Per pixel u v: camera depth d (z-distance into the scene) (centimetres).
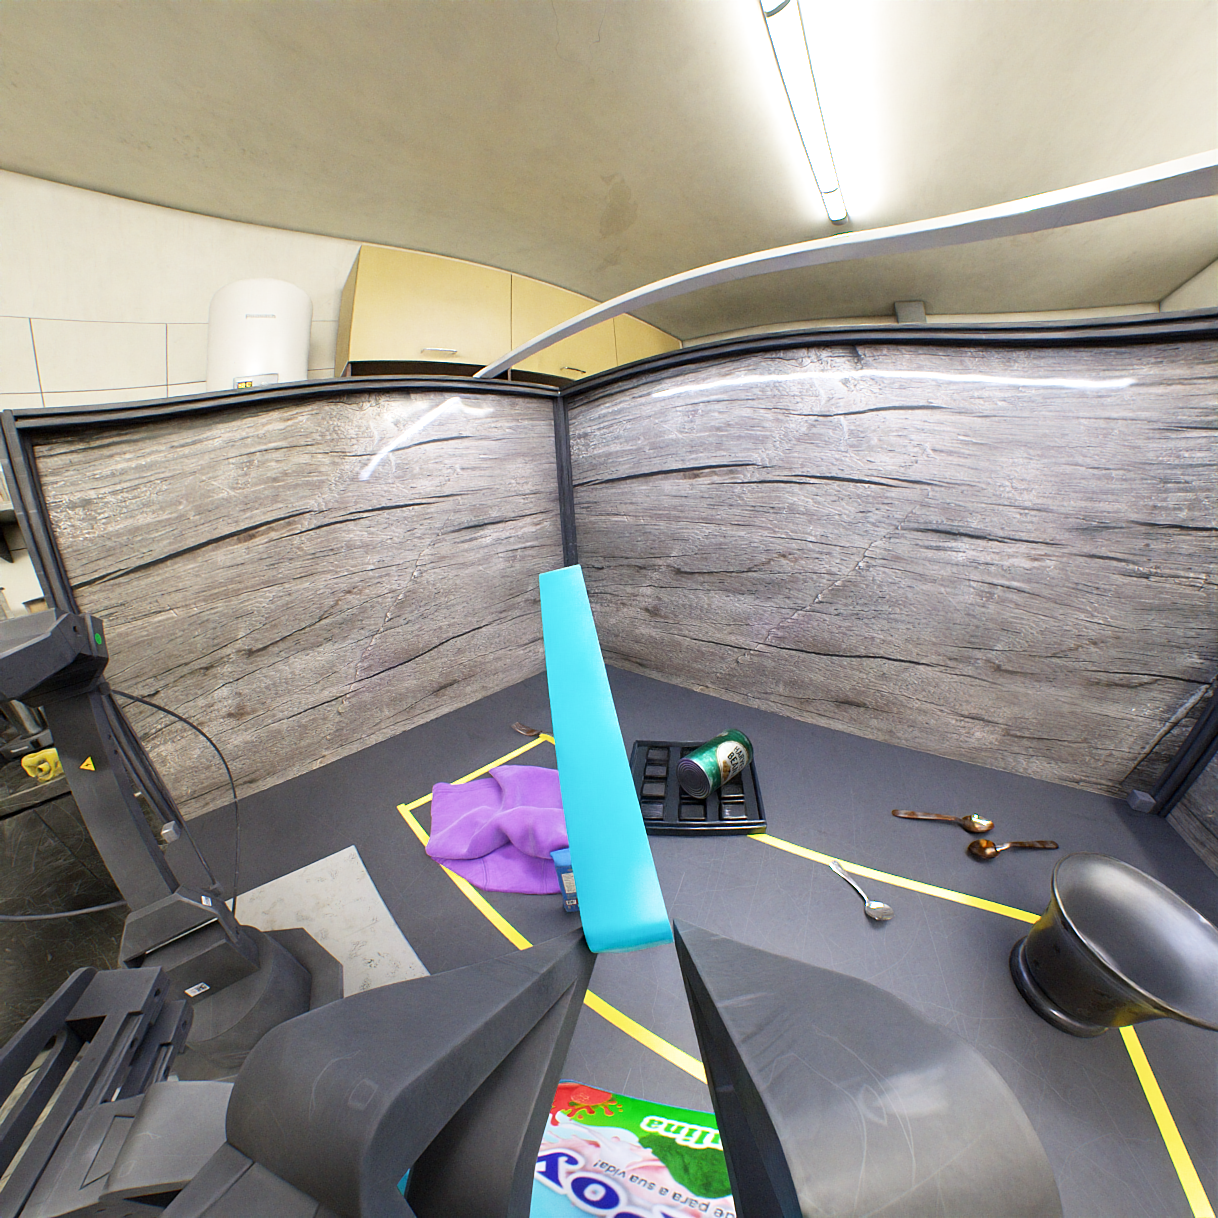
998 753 43.3
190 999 11.2
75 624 10.7
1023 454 31.0
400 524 72.4
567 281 168.8
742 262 31.6
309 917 29.8
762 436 64.5
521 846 46.2
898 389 43.1
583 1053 20.2
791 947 29.2
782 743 68.4
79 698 11.7
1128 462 19.2
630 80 39.2
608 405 86.1
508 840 49.1
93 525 23.9
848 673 65.4
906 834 39.5
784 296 170.6
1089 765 29.0
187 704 40.6
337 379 50.9
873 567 57.3
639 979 28.8
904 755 56.4
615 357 180.0
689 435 74.9
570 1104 6.2
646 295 43.0
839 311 172.0
